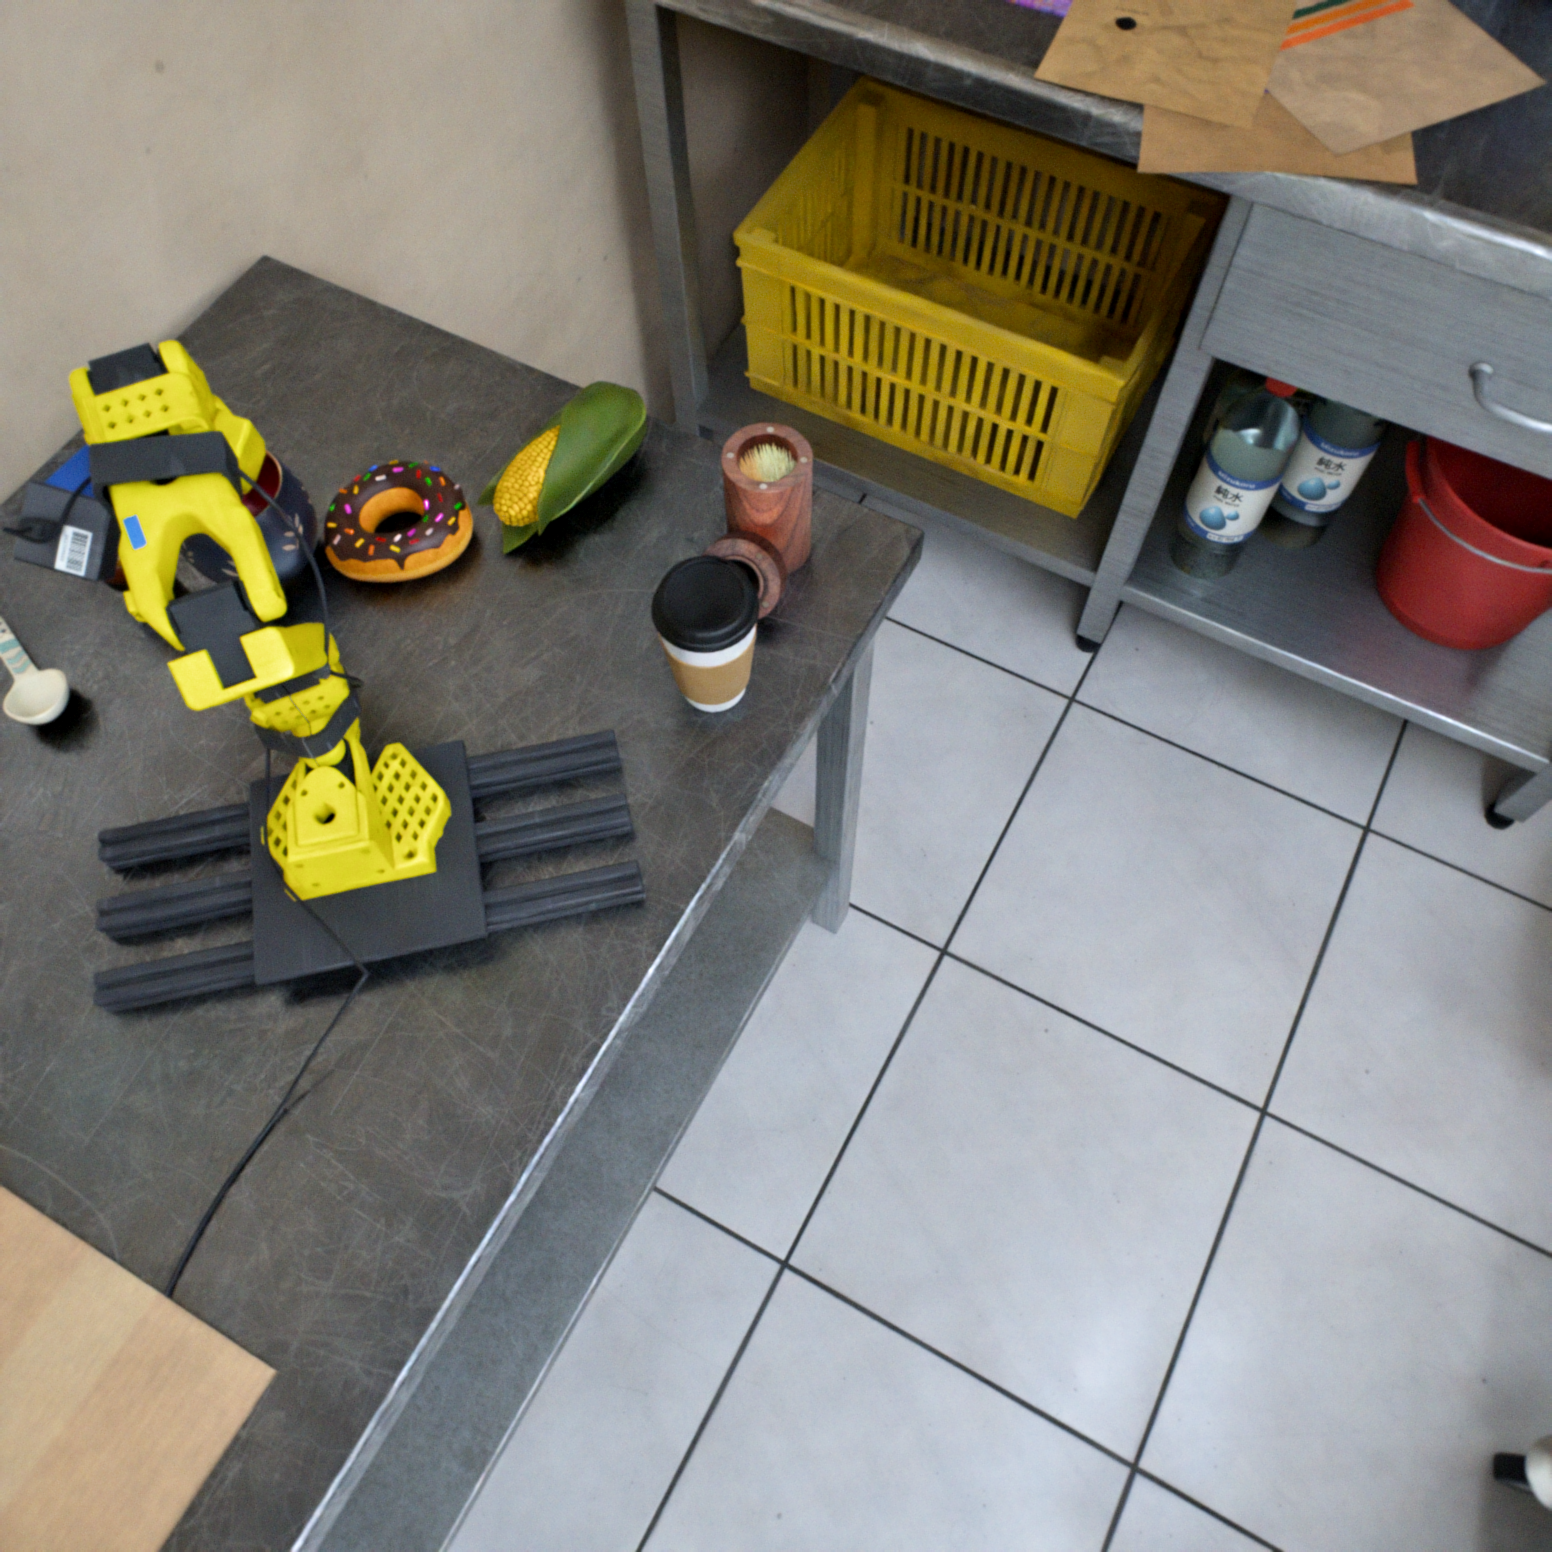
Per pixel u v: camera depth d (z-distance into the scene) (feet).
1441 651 5.104
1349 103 3.492
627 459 3.009
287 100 3.384
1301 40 3.624
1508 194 3.327
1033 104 3.593
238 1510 2.066
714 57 5.256
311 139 3.515
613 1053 2.472
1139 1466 4.262
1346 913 5.175
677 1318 4.485
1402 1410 4.333
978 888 5.241
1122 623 5.846
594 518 3.013
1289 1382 4.375
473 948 2.513
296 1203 2.289
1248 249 3.671
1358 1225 4.612
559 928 2.531
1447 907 5.184
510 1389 3.720
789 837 4.543
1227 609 5.206
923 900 5.217
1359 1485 4.230
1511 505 5.169
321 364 3.251
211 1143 2.340
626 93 4.794
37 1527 2.045
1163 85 3.531
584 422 2.893
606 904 2.532
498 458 3.101
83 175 2.949
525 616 2.883
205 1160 2.326
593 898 2.493
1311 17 3.674
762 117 5.869
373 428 3.149
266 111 3.338
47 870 2.598
